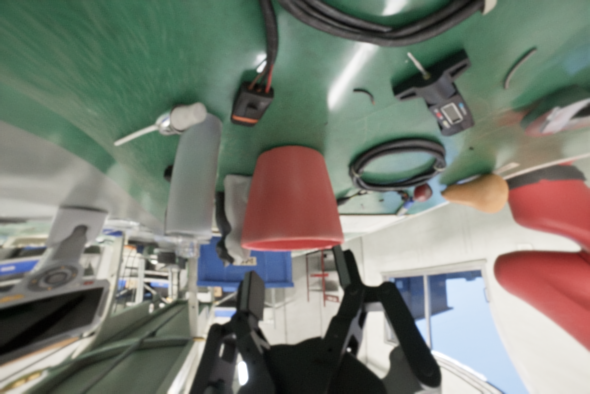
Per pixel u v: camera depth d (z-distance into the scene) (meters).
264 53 0.132
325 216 0.213
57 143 0.200
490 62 0.131
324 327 5.094
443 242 2.316
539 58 0.132
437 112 0.164
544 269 0.387
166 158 0.250
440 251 2.340
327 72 0.151
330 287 5.035
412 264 2.759
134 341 0.762
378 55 0.134
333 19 0.104
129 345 0.753
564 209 0.385
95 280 0.438
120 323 0.931
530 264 0.401
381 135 0.230
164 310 1.590
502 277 0.429
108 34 0.107
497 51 0.124
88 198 0.372
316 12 0.098
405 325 0.100
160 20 0.101
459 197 0.350
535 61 0.134
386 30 0.107
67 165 0.246
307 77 0.155
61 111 0.160
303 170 0.228
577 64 0.142
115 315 0.891
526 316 1.480
